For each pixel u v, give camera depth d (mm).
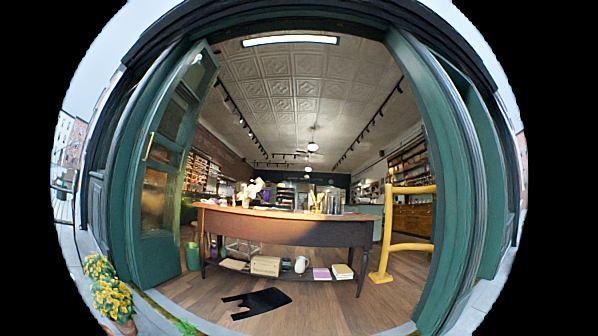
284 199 9583
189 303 587
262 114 3837
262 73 2336
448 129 414
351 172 9356
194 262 1086
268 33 1451
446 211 445
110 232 392
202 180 4229
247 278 1194
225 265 1052
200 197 3553
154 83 669
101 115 589
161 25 463
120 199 527
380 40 827
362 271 903
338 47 1611
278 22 842
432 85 447
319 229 1000
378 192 5501
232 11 664
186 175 3497
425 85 517
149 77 604
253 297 879
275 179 9888
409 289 751
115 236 426
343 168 8831
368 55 1604
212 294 794
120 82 723
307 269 1187
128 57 560
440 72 388
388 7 412
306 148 6188
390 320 474
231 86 2666
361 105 3000
